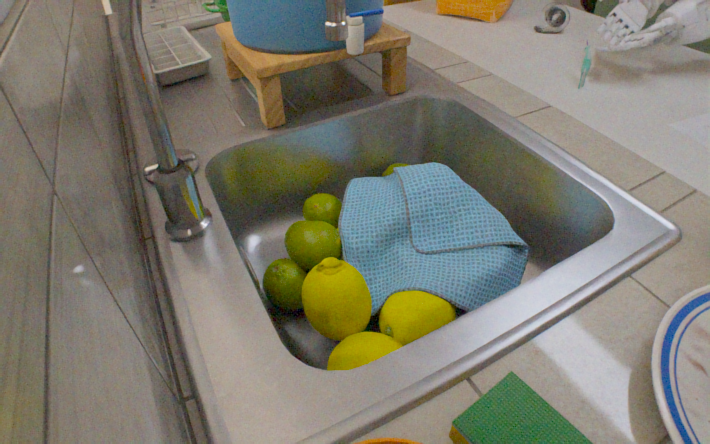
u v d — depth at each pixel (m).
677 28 0.906
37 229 0.150
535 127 0.615
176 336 0.362
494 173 0.641
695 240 0.431
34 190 0.161
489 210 0.551
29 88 0.196
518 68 1.017
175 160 0.413
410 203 0.548
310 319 0.467
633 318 0.361
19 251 0.128
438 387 0.319
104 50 0.749
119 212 0.367
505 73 0.994
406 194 0.552
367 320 0.475
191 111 0.677
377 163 0.721
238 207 0.632
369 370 0.333
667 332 0.322
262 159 0.620
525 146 0.575
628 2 0.970
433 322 0.470
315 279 0.460
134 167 0.563
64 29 0.354
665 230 0.440
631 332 0.350
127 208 0.429
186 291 0.397
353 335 0.461
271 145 0.616
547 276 0.400
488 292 0.516
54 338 0.132
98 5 0.939
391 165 0.705
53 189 0.192
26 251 0.133
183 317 0.371
